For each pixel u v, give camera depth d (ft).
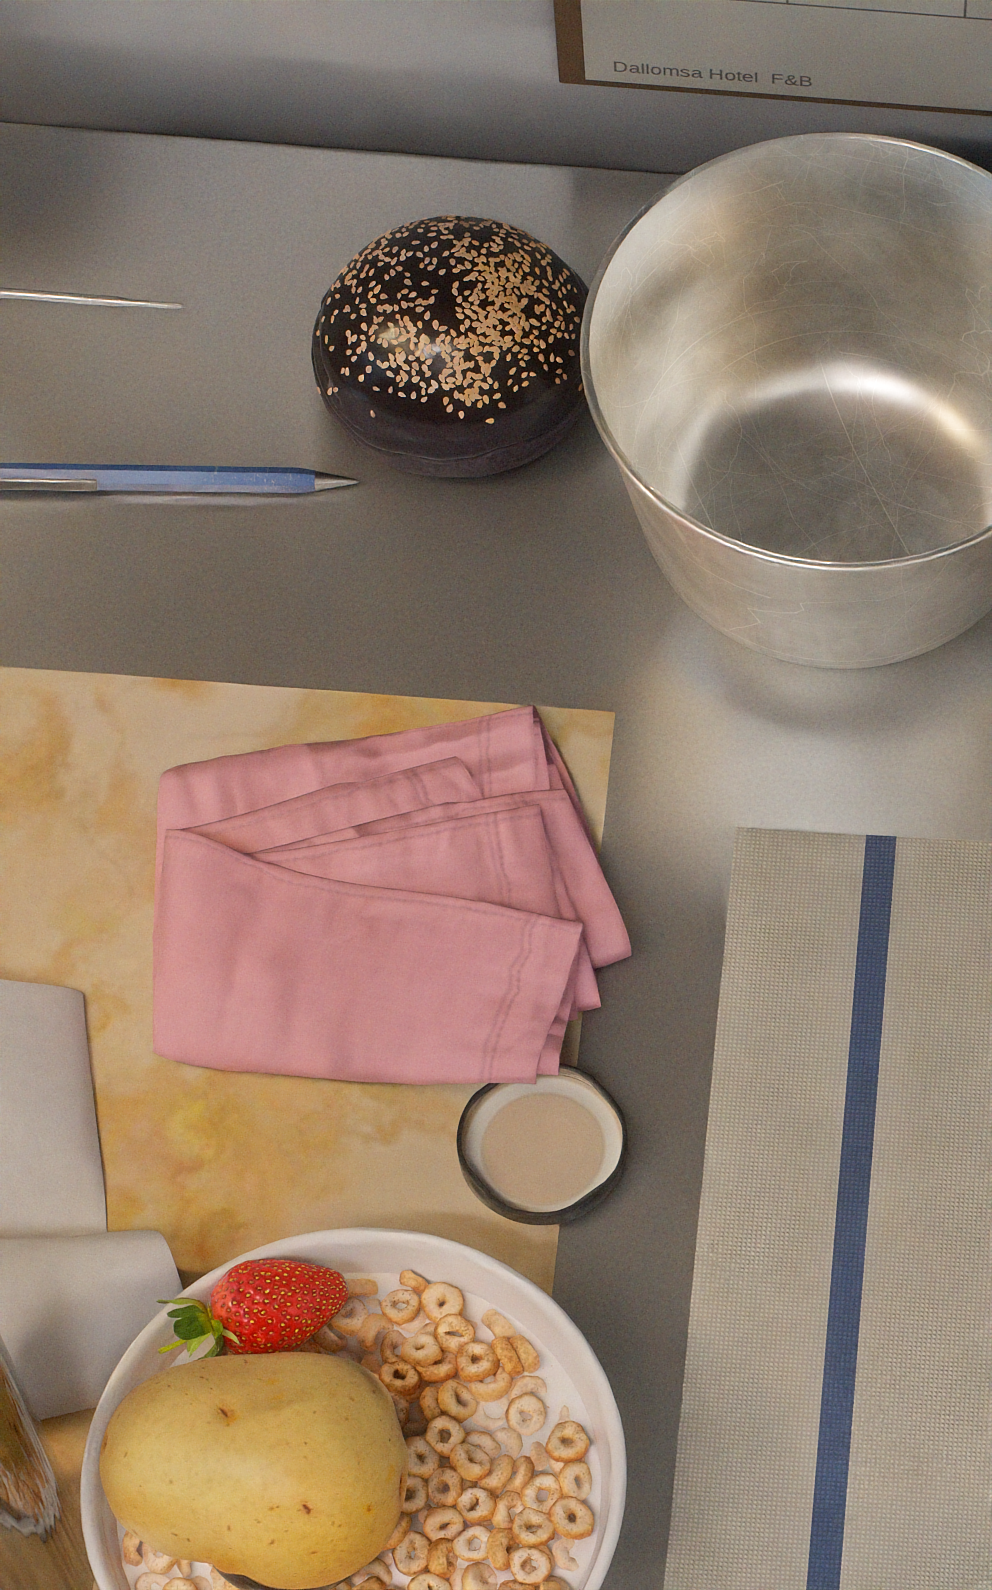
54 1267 4.164
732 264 4.702
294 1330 4.130
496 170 5.011
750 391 4.846
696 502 4.802
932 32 4.828
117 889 4.590
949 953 4.571
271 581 4.762
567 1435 4.186
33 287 4.910
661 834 4.653
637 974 4.580
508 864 4.571
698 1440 4.325
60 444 4.823
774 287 4.761
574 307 4.769
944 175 4.608
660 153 5.086
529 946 4.508
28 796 4.631
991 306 4.716
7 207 4.955
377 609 4.754
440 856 4.571
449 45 4.922
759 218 4.664
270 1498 3.895
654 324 4.663
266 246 4.950
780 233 4.694
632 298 4.592
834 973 4.554
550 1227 4.450
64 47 4.967
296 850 4.566
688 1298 4.426
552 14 4.860
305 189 4.986
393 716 4.696
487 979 4.489
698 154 5.084
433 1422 4.175
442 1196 4.459
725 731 4.711
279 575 4.766
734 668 4.745
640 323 4.632
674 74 4.923
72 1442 4.325
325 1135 4.481
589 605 4.769
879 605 4.484
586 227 4.984
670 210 4.570
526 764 4.647
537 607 4.765
